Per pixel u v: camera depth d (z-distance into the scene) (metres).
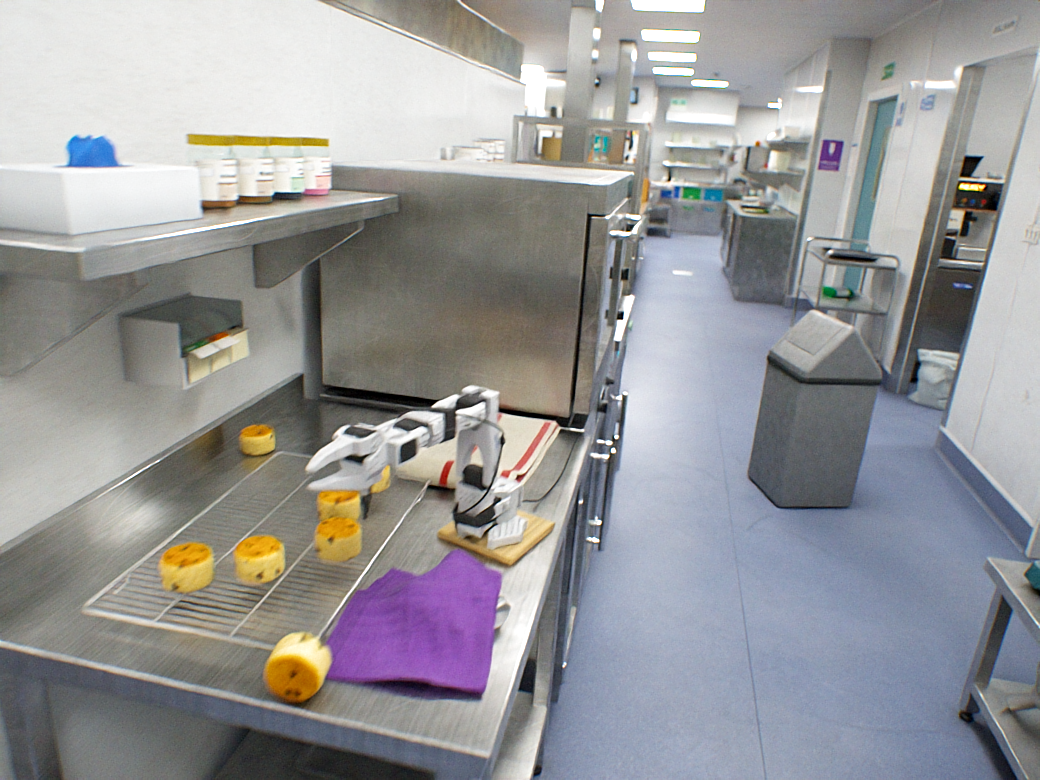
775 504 3.324
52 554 1.019
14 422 0.958
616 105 8.159
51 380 1.009
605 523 2.053
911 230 4.971
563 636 1.799
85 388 1.072
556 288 1.537
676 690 2.143
